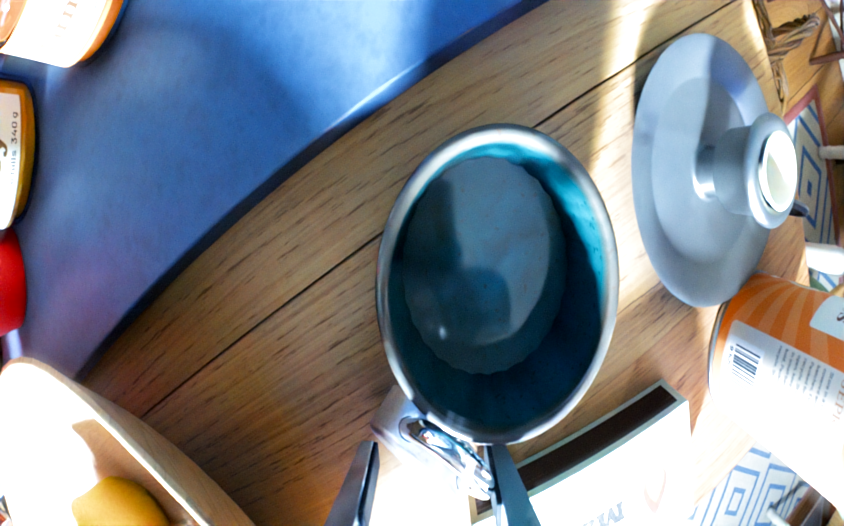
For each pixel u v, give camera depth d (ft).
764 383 0.437
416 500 0.569
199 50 0.406
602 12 0.512
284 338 0.527
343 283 0.525
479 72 0.510
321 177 0.508
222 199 0.429
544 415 0.408
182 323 0.512
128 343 0.507
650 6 0.516
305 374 0.535
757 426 0.456
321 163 0.506
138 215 0.419
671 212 0.537
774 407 0.410
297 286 0.521
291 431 0.542
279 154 0.430
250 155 0.427
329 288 0.525
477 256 0.510
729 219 0.548
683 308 0.571
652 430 0.501
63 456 0.401
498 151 0.440
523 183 0.503
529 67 0.514
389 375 0.544
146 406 0.520
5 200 0.303
